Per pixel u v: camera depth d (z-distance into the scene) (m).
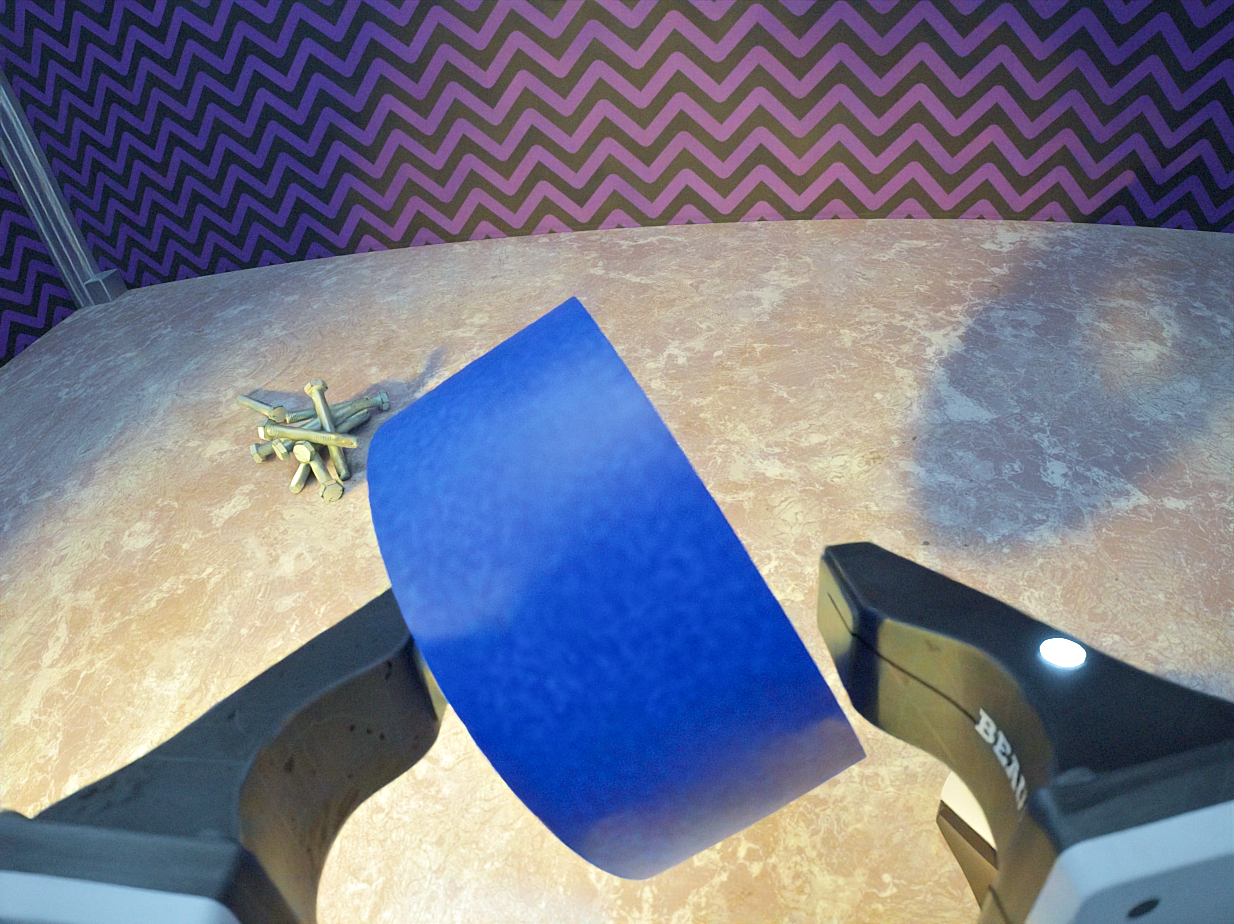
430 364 0.491
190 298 0.717
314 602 0.316
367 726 0.092
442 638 0.093
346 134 0.636
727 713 0.092
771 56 0.536
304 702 0.084
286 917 0.053
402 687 0.096
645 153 0.613
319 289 0.657
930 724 0.090
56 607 0.333
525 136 0.617
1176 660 0.227
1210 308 0.431
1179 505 0.289
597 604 0.090
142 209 0.721
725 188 0.624
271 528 0.365
